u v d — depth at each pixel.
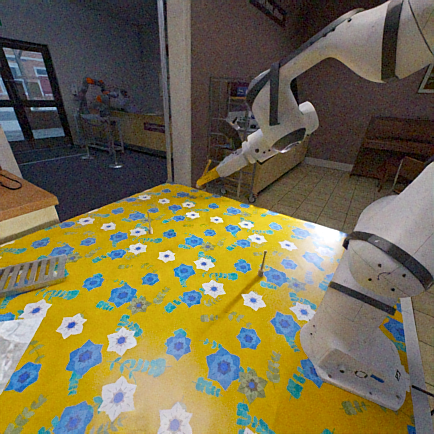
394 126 3.902
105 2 4.839
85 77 5.081
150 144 5.091
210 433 0.403
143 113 5.076
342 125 4.584
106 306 0.631
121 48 6.162
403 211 0.305
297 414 0.432
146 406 0.434
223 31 2.455
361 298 0.405
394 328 0.605
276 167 3.635
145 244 0.895
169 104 6.855
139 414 0.423
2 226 0.906
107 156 5.106
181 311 0.626
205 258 0.833
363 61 0.348
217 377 0.483
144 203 1.224
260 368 0.502
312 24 4.216
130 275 0.741
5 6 4.206
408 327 0.612
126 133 5.410
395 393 0.462
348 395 0.463
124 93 5.171
